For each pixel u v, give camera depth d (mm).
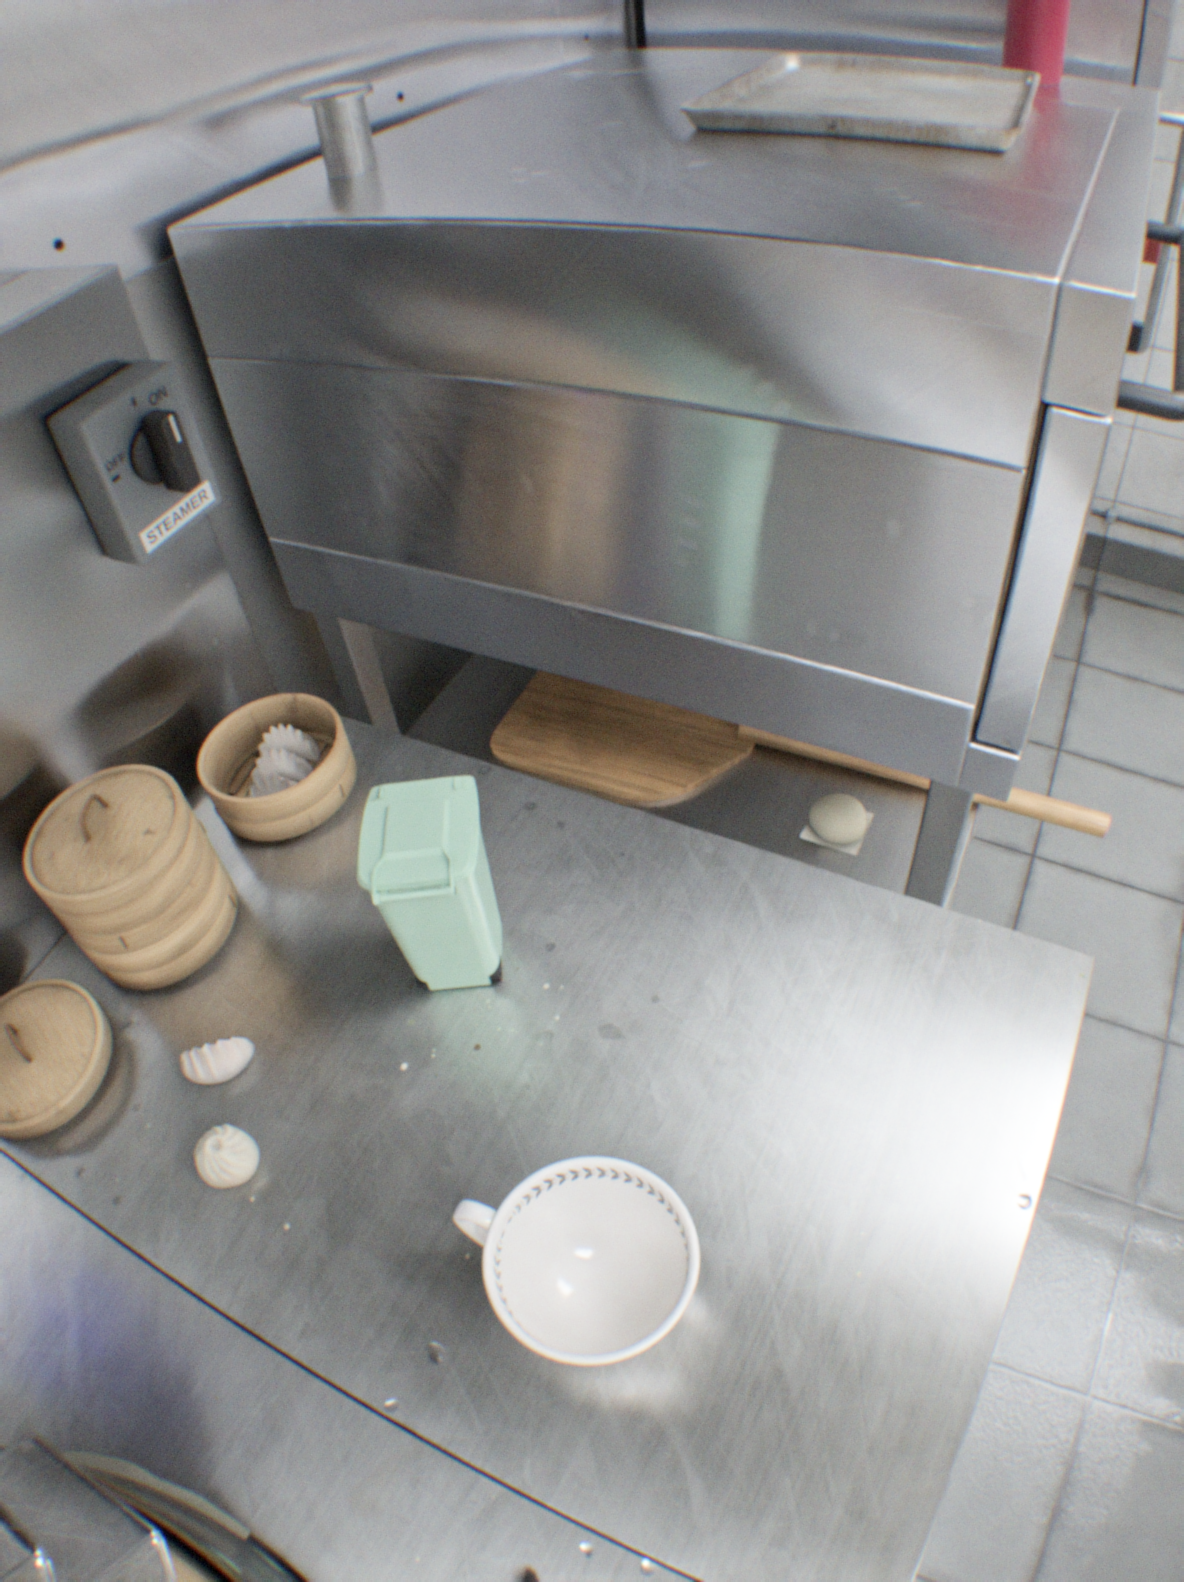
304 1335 574
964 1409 515
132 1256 611
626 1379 547
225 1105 686
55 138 648
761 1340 556
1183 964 1580
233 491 977
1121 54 1050
